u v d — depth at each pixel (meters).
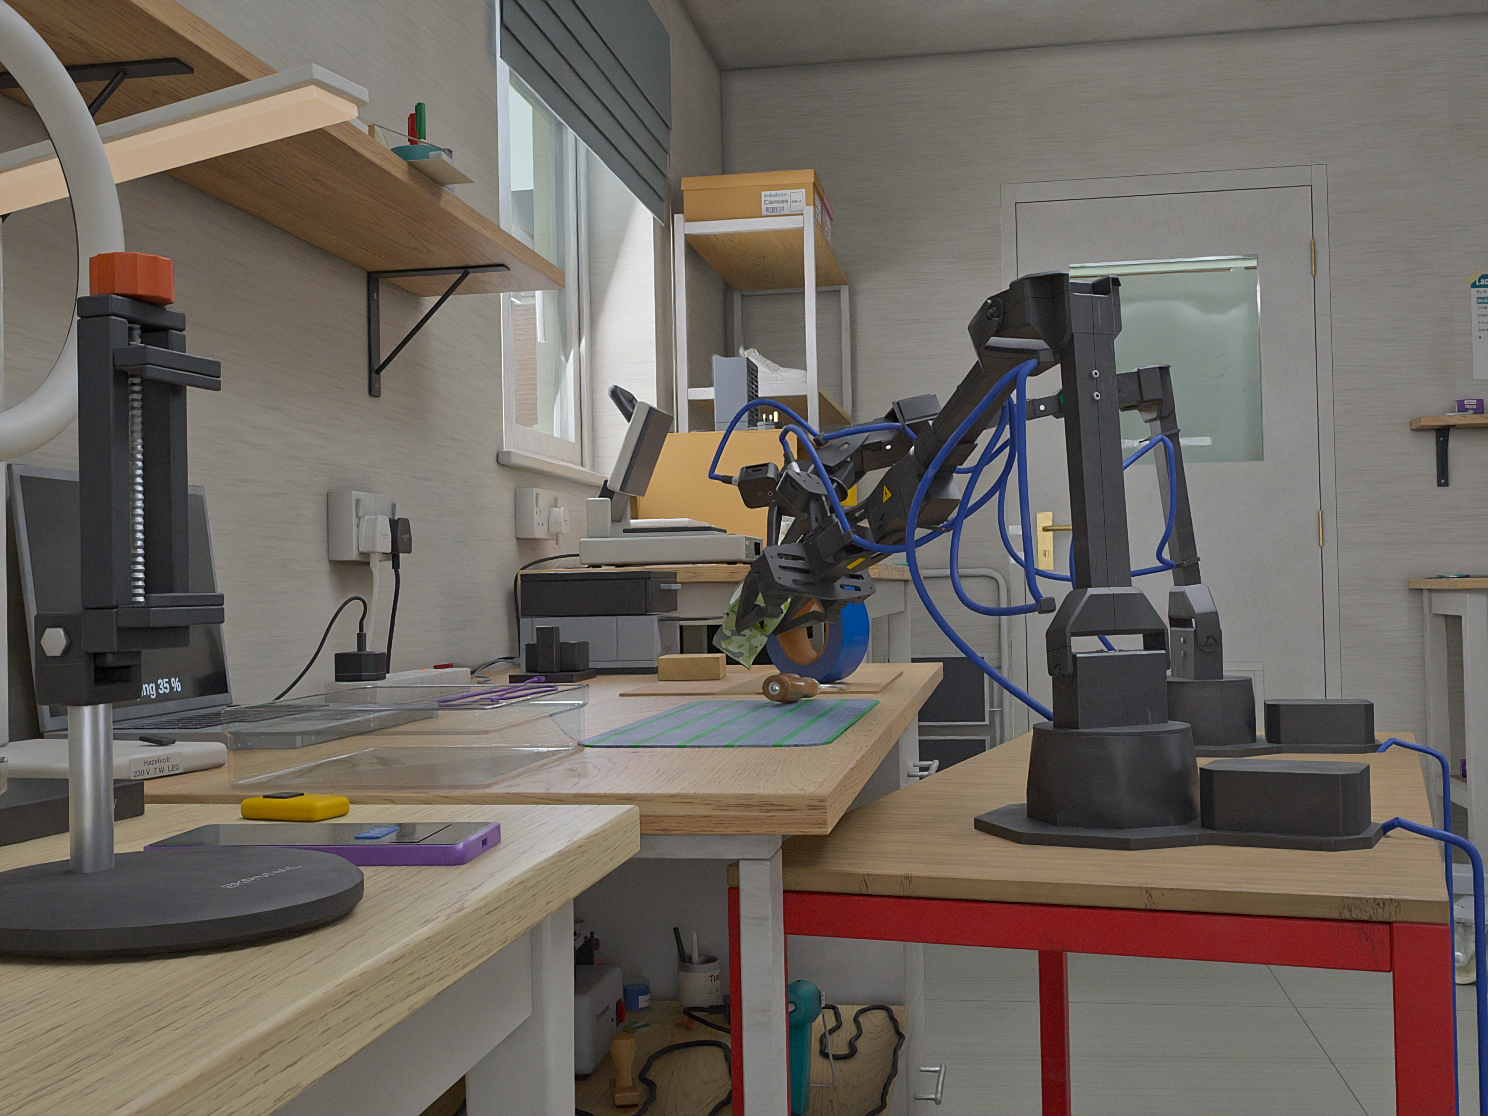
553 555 2.983
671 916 2.116
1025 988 3.401
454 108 2.501
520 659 2.332
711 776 1.024
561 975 0.843
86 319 0.587
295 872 0.599
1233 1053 2.901
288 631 1.884
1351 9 4.486
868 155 4.829
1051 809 1.242
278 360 1.875
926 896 1.090
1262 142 4.639
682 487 3.444
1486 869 3.571
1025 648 4.731
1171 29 4.619
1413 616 4.552
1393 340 4.571
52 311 1.432
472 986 0.734
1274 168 4.632
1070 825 1.228
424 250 2.018
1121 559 1.281
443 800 0.969
